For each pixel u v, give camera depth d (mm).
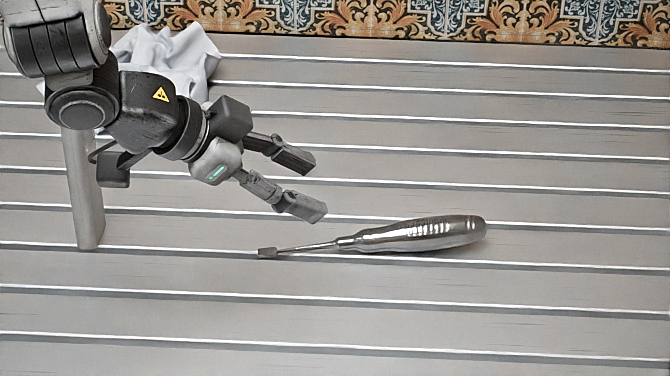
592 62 1290
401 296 982
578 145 1162
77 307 964
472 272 1007
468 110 1209
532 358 932
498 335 947
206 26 1327
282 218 1070
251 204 1077
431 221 1013
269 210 1071
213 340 937
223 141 865
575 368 919
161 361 917
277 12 1314
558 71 1284
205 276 997
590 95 1237
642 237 1049
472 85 1248
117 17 1326
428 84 1248
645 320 964
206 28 1329
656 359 929
